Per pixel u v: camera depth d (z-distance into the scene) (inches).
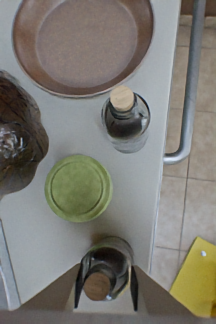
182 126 13.92
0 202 10.91
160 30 11.18
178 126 45.50
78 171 9.67
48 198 9.70
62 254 10.33
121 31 11.18
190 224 43.04
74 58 11.26
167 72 10.89
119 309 9.82
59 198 9.61
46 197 9.76
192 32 14.55
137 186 10.37
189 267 41.69
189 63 14.32
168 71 10.89
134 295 6.20
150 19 10.43
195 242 42.11
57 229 10.49
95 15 11.42
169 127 45.65
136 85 10.96
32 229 10.60
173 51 11.01
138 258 9.99
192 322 3.39
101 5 11.45
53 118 11.16
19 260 10.48
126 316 3.47
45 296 5.22
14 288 10.08
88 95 10.07
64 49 11.37
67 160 9.81
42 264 10.36
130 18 11.22
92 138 10.85
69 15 11.56
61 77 11.21
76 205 9.51
